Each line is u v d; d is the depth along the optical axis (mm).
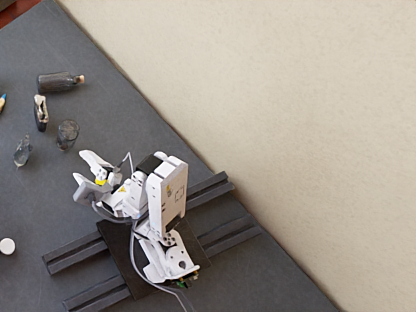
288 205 678
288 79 530
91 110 820
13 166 798
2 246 738
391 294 607
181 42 655
